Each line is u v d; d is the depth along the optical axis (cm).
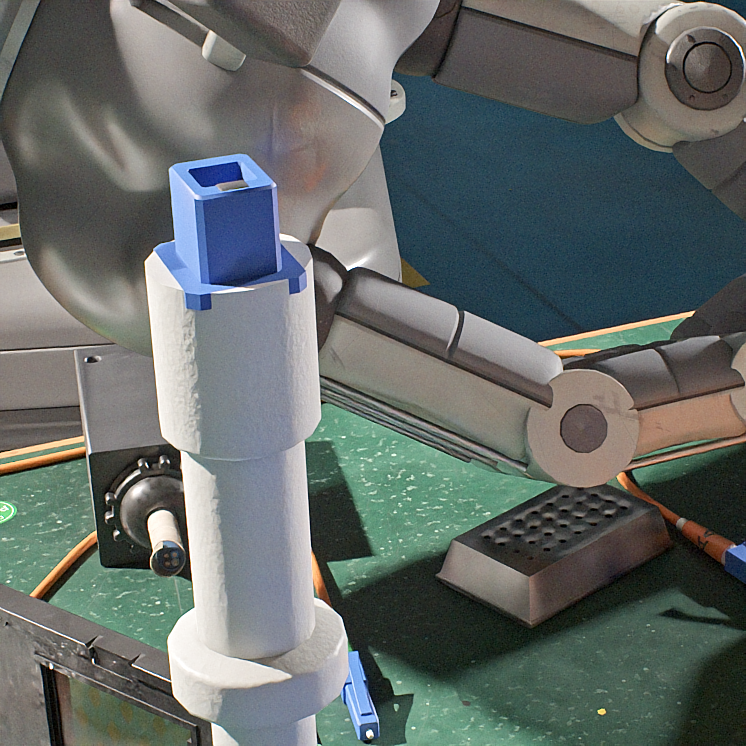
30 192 41.4
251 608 18.9
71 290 41.3
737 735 42.2
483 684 44.3
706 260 248.2
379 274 40.2
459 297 241.0
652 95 43.0
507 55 42.7
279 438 18.1
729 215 261.4
